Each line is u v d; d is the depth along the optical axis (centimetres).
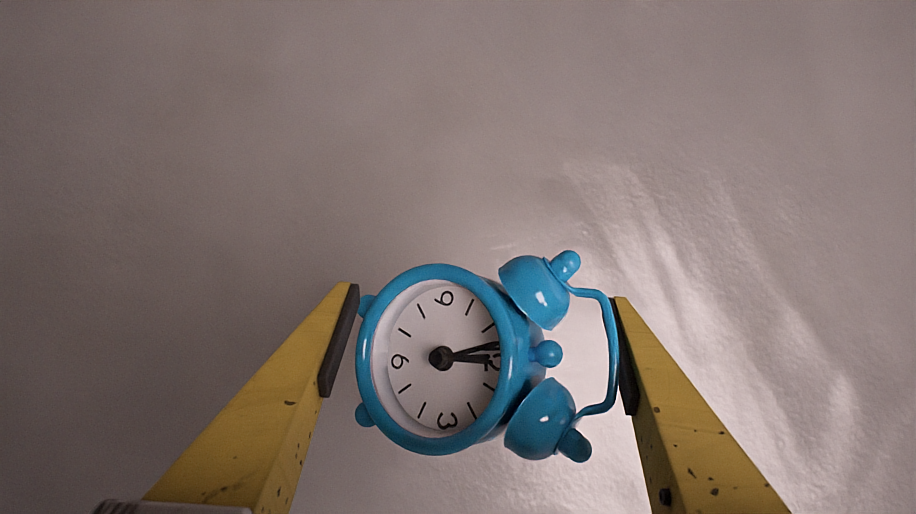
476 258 28.8
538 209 29.1
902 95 30.3
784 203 29.6
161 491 8.8
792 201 29.6
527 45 29.9
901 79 30.4
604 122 29.7
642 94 29.9
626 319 13.3
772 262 29.3
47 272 28.1
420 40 29.8
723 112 29.9
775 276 29.2
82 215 28.4
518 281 12.8
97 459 27.3
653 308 28.8
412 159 29.2
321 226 28.7
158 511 8.3
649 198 29.4
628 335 12.8
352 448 27.7
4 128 28.7
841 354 28.9
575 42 30.0
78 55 29.2
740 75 30.2
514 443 12.4
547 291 12.7
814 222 29.5
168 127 28.9
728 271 29.1
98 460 27.3
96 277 28.1
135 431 27.5
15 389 27.5
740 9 30.5
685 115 29.9
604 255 29.0
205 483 9.0
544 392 12.5
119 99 29.0
